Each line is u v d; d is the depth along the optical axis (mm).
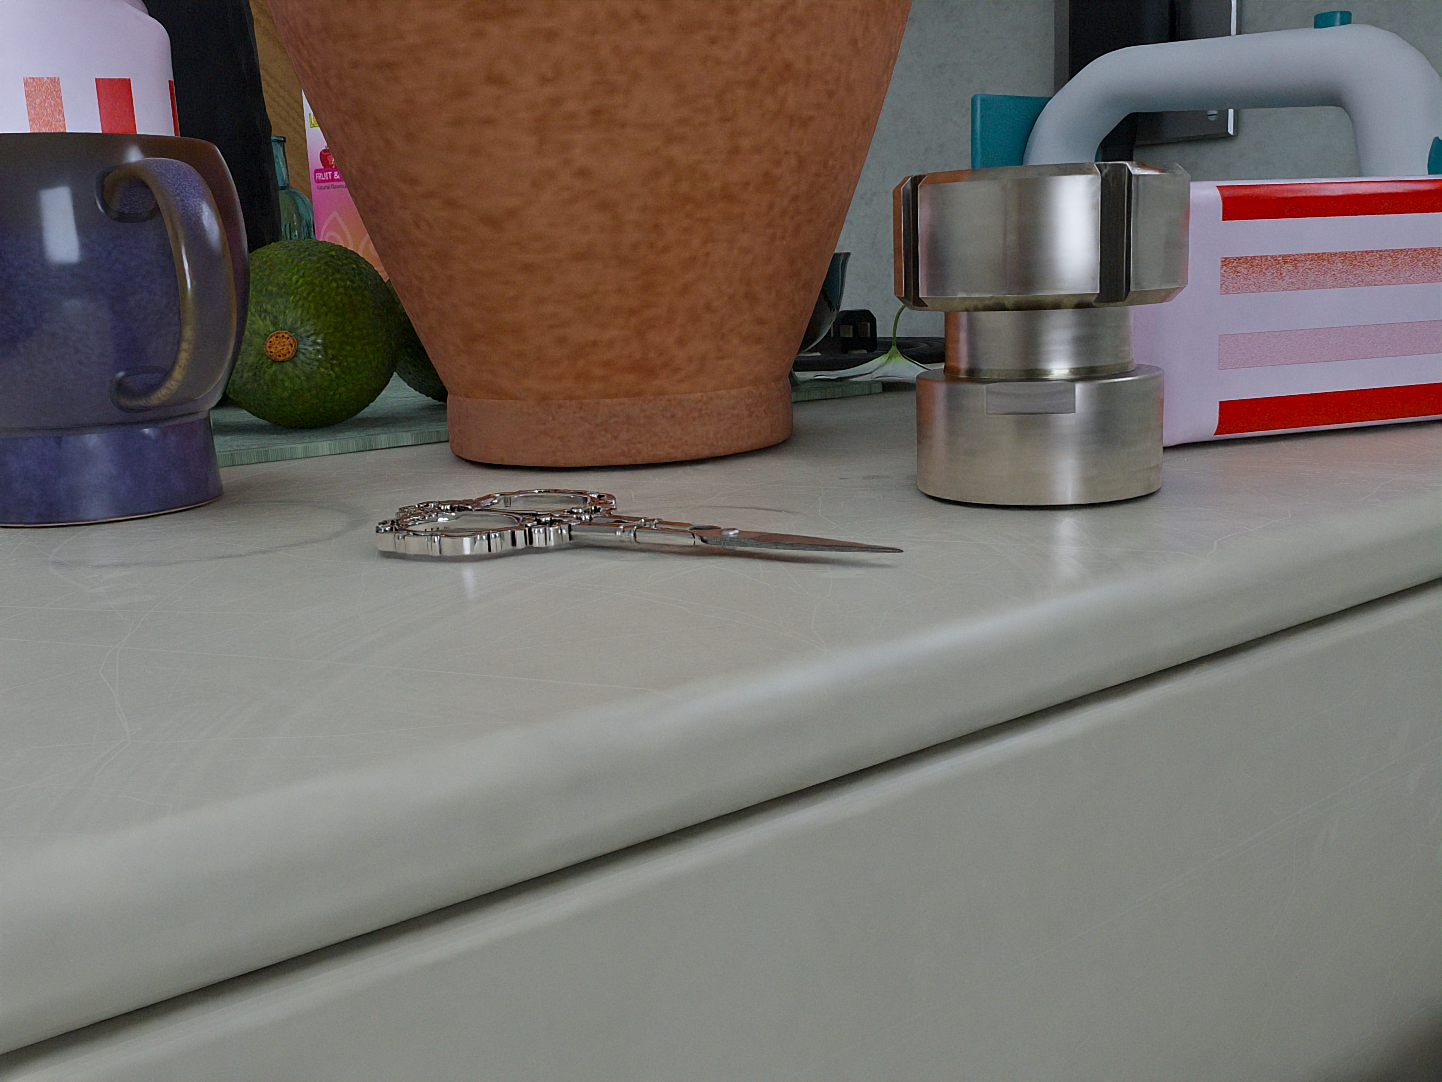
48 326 343
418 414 562
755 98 380
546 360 409
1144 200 316
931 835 236
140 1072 161
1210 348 408
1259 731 293
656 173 379
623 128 371
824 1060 228
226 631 251
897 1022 238
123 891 158
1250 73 585
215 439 505
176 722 201
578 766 193
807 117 394
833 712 219
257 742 191
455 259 400
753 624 241
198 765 183
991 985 251
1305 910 314
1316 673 303
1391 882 336
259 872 167
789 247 414
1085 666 255
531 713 198
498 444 428
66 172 339
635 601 260
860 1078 234
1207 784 284
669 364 411
